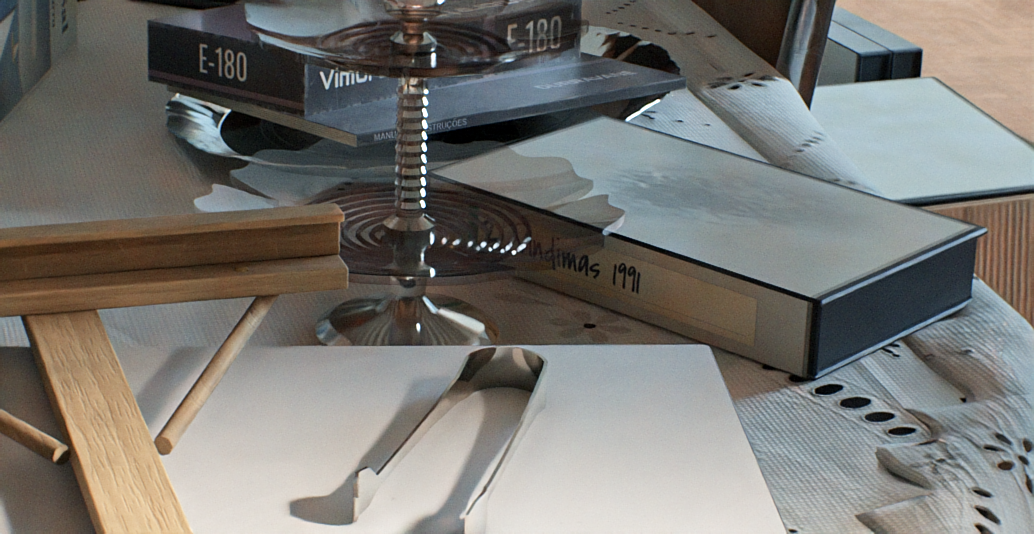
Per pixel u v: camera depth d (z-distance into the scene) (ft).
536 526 2.409
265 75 3.703
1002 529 2.725
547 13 4.037
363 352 2.794
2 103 3.871
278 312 3.214
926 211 3.344
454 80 3.899
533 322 3.211
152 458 2.385
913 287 3.200
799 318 3.046
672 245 3.182
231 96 3.761
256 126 3.910
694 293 3.147
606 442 2.594
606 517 2.432
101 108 4.001
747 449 2.589
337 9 3.966
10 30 3.887
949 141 6.493
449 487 2.482
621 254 3.213
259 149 3.805
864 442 2.907
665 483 2.507
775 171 3.473
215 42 3.761
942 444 2.883
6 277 2.724
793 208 3.331
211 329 3.155
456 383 2.640
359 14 3.929
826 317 3.057
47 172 3.699
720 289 3.117
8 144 3.811
